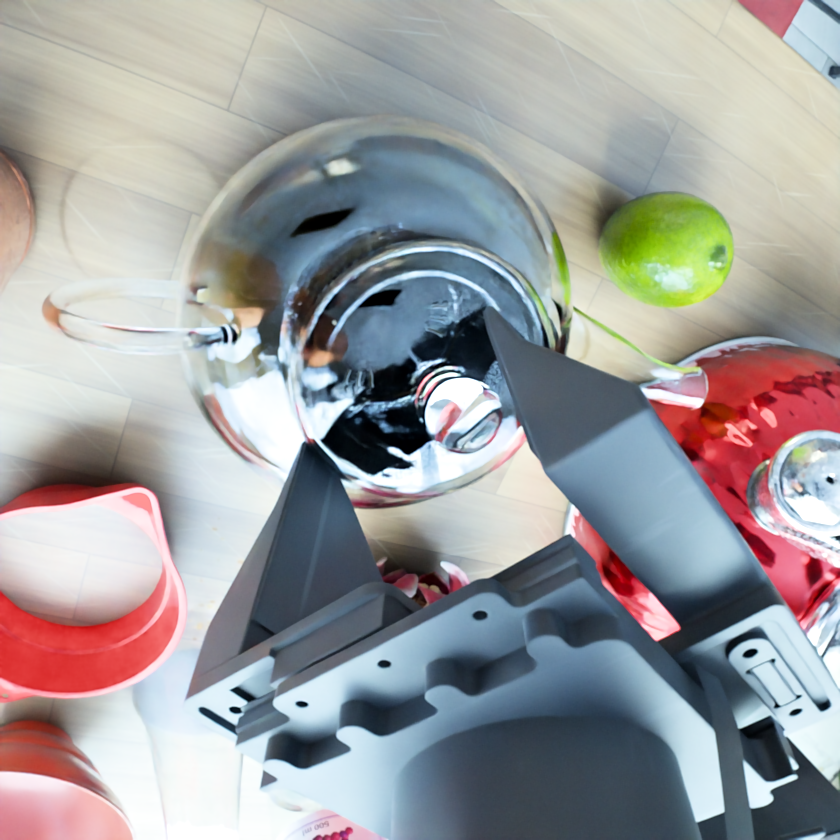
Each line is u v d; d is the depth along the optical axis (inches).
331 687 4.44
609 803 3.70
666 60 11.02
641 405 4.07
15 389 10.23
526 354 5.57
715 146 11.97
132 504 10.87
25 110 8.70
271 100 9.62
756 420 11.46
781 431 11.24
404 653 4.21
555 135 11.05
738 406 11.75
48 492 10.45
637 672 3.97
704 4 10.77
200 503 11.99
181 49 8.98
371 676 4.36
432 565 14.10
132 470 11.36
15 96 8.59
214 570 12.64
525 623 3.95
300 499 7.06
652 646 4.24
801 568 10.70
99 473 11.21
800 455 9.15
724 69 11.38
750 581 4.82
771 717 5.24
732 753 4.09
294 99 9.70
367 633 4.44
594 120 11.13
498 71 10.35
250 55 9.28
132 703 13.42
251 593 5.93
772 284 13.68
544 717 4.21
